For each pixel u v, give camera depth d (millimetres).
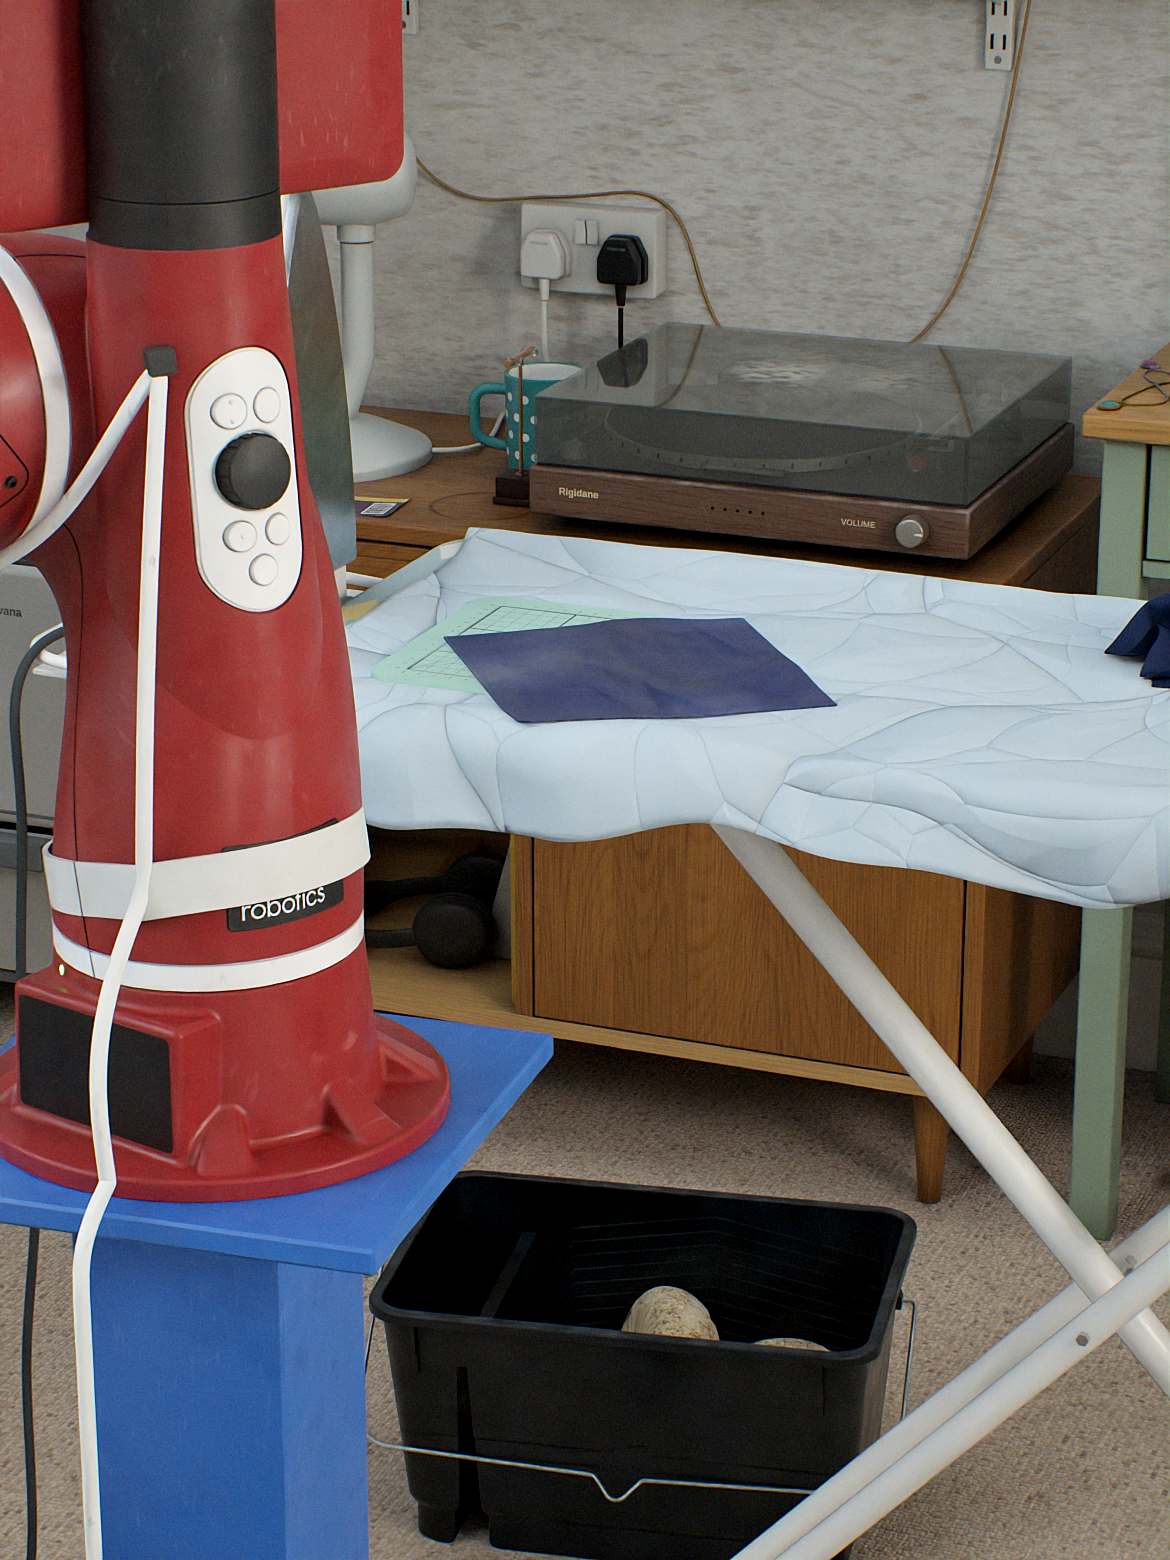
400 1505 3098
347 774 1659
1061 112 3664
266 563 1598
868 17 3707
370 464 3713
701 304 3863
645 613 2381
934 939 3487
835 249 3792
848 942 2339
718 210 3825
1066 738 2162
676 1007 3609
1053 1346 2304
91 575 1629
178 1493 1736
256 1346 1698
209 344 1568
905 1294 3451
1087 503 3634
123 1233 1615
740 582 2455
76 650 1640
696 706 2211
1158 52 3612
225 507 1586
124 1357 1721
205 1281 1695
